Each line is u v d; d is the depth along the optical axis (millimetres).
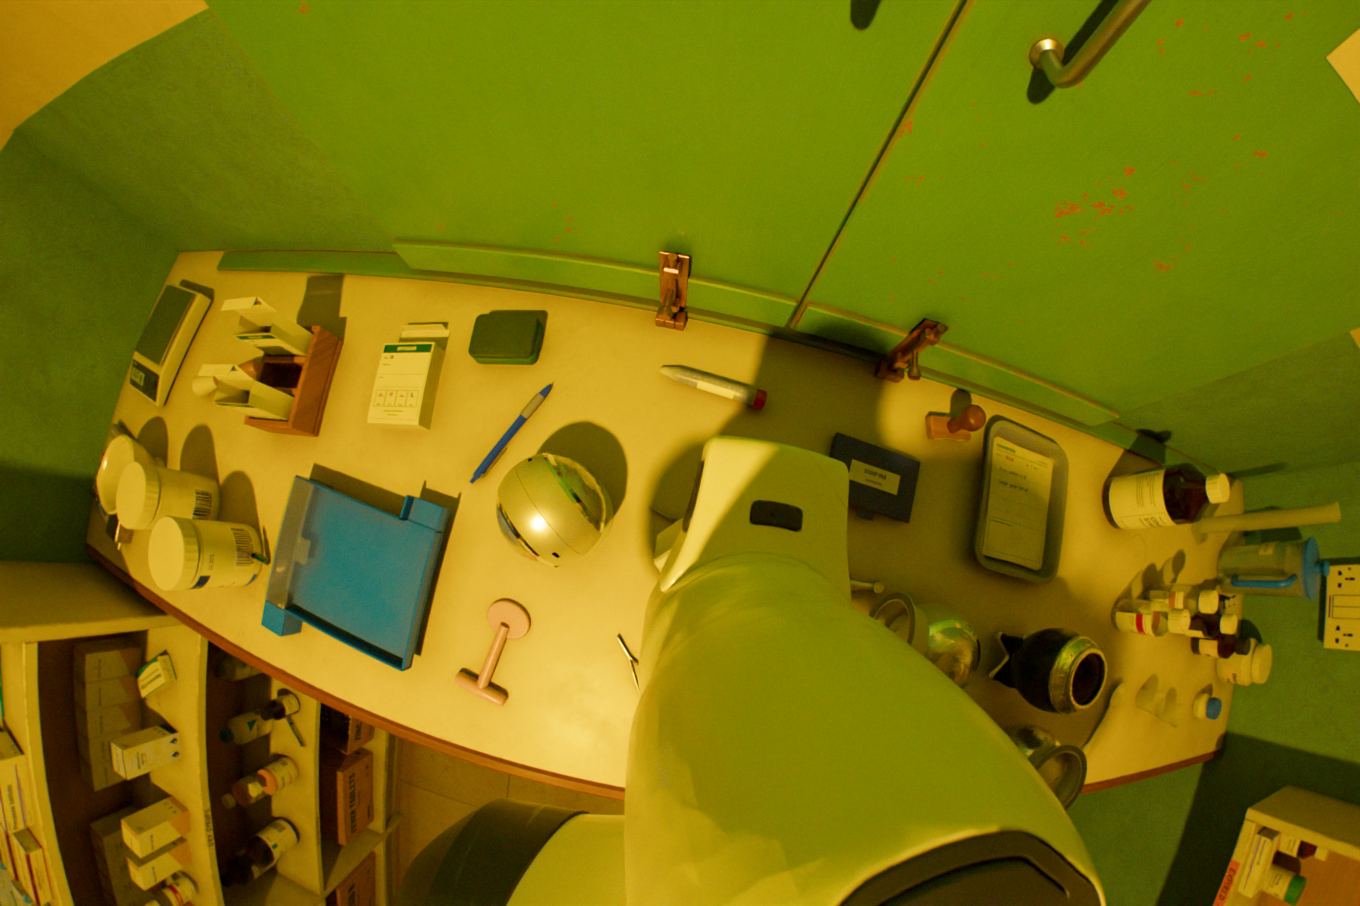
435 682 378
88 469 329
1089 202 194
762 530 165
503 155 264
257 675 695
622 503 428
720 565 151
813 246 323
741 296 405
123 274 330
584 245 373
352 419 414
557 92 209
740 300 413
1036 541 453
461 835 96
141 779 341
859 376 474
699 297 421
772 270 367
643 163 266
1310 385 247
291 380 404
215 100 185
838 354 476
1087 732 425
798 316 433
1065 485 455
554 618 403
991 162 198
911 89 171
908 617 356
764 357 467
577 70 192
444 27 156
